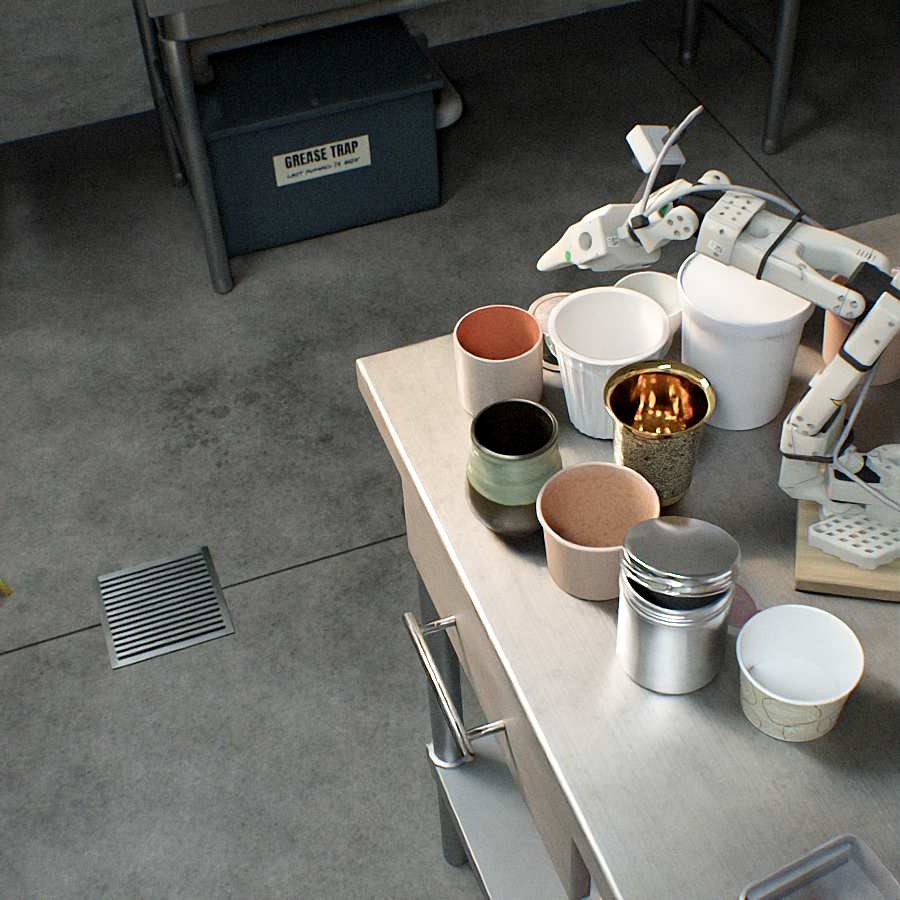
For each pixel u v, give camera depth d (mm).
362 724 2159
